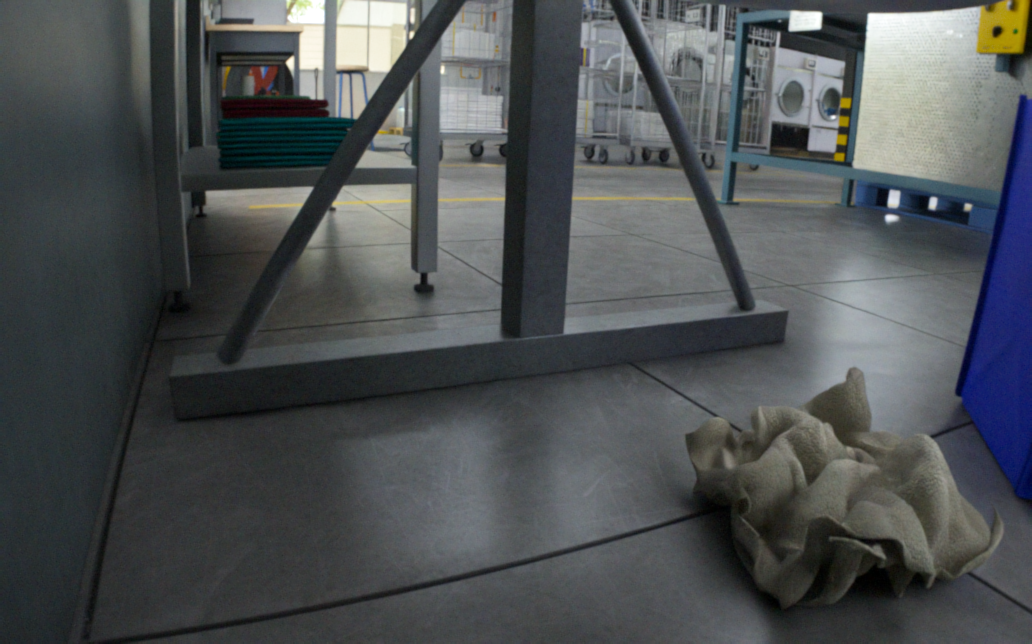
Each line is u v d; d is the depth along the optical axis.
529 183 0.720
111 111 0.663
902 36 1.931
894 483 0.462
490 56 4.569
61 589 0.344
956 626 0.383
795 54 12.790
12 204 0.332
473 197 2.559
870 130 2.111
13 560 0.278
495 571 0.448
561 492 0.549
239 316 0.654
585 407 0.717
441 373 0.745
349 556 0.450
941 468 0.420
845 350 0.943
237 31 3.738
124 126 0.754
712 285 1.303
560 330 0.795
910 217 2.955
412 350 0.722
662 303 1.150
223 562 0.429
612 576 0.444
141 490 0.503
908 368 0.876
